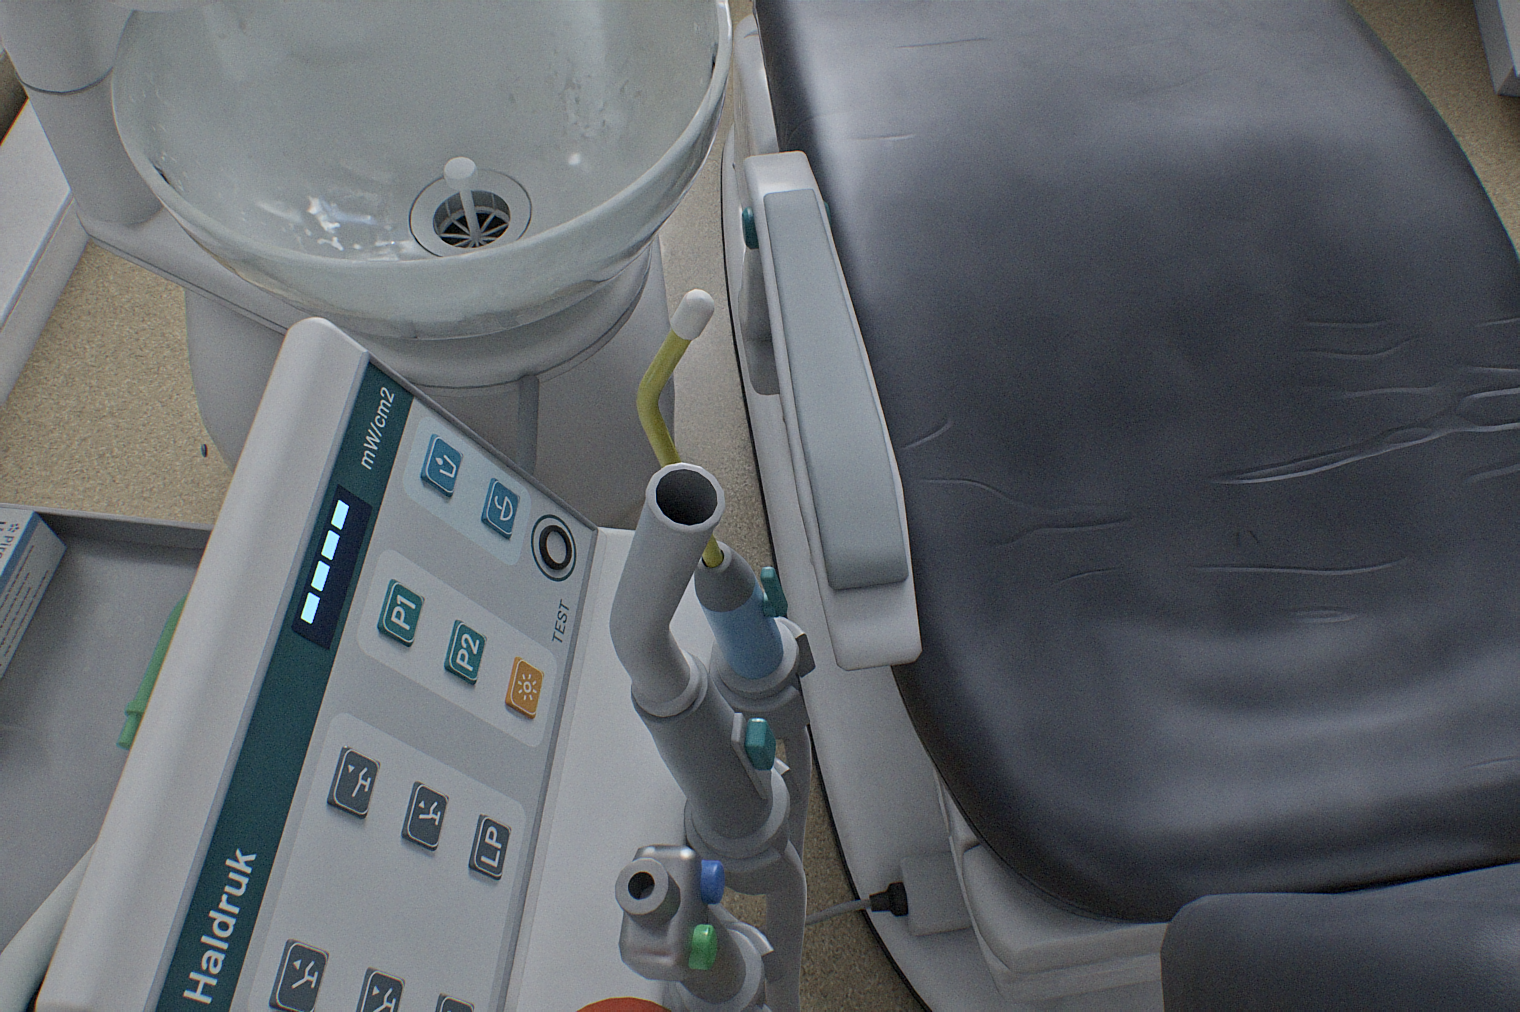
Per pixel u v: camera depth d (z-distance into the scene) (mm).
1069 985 971
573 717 496
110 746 509
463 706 450
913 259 919
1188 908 479
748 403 1391
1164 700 827
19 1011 450
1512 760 799
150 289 1491
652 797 480
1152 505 883
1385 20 1745
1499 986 304
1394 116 991
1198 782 794
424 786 427
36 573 536
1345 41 1046
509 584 482
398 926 408
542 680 483
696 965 370
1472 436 890
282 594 400
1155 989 1067
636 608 335
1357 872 779
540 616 492
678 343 343
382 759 417
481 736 454
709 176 1589
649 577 320
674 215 1555
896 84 1013
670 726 385
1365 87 1009
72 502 1345
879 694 1198
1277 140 976
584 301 621
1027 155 964
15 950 454
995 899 826
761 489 1348
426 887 421
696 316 332
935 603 823
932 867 1087
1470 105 1662
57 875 483
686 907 371
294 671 397
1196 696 830
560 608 502
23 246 1437
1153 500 884
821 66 1035
